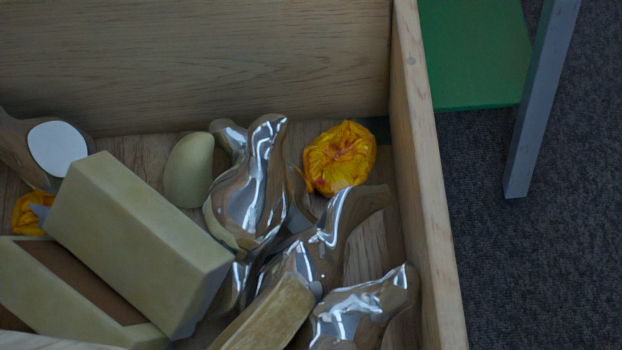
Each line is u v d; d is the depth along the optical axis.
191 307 0.632
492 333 1.474
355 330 0.596
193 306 0.634
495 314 1.488
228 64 0.685
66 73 0.680
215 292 0.642
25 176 0.683
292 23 0.653
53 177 0.678
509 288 1.507
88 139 0.698
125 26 0.644
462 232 1.555
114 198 0.632
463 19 1.468
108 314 0.616
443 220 0.562
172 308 0.631
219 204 0.632
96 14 0.632
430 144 0.586
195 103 0.720
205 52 0.672
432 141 0.587
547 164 1.610
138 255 0.634
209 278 0.622
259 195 0.628
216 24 0.649
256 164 0.627
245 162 0.632
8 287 0.632
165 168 0.703
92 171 0.643
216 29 0.653
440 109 1.396
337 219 0.646
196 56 0.675
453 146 1.631
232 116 0.736
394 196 0.719
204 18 0.643
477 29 1.458
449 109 1.397
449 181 1.599
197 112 0.729
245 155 0.635
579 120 1.649
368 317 0.601
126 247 0.636
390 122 0.736
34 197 0.710
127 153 0.742
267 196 0.630
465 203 1.579
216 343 0.599
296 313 0.595
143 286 0.638
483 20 1.466
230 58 0.679
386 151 0.737
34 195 0.711
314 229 0.652
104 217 0.639
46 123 0.682
